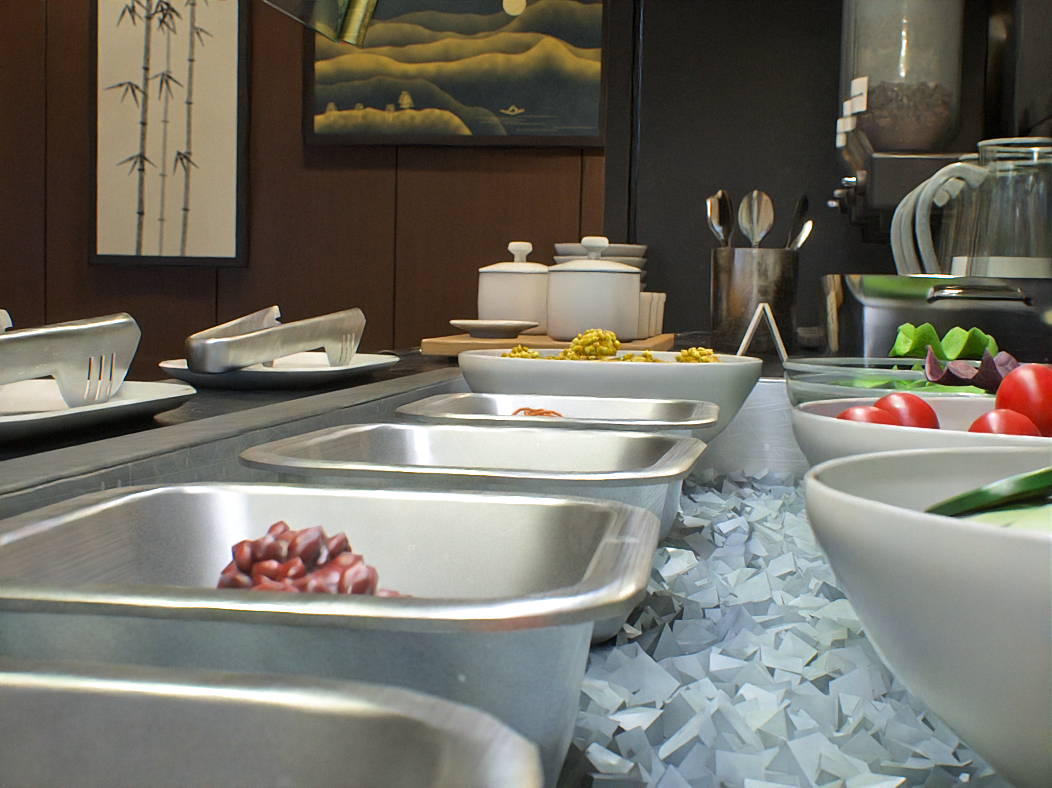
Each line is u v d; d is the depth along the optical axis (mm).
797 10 2505
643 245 2568
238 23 5034
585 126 4880
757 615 647
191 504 452
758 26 2516
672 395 953
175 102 5084
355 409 820
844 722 481
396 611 287
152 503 443
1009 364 812
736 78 2527
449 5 4922
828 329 1384
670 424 731
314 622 288
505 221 4969
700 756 425
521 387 965
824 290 1426
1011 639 285
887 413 562
